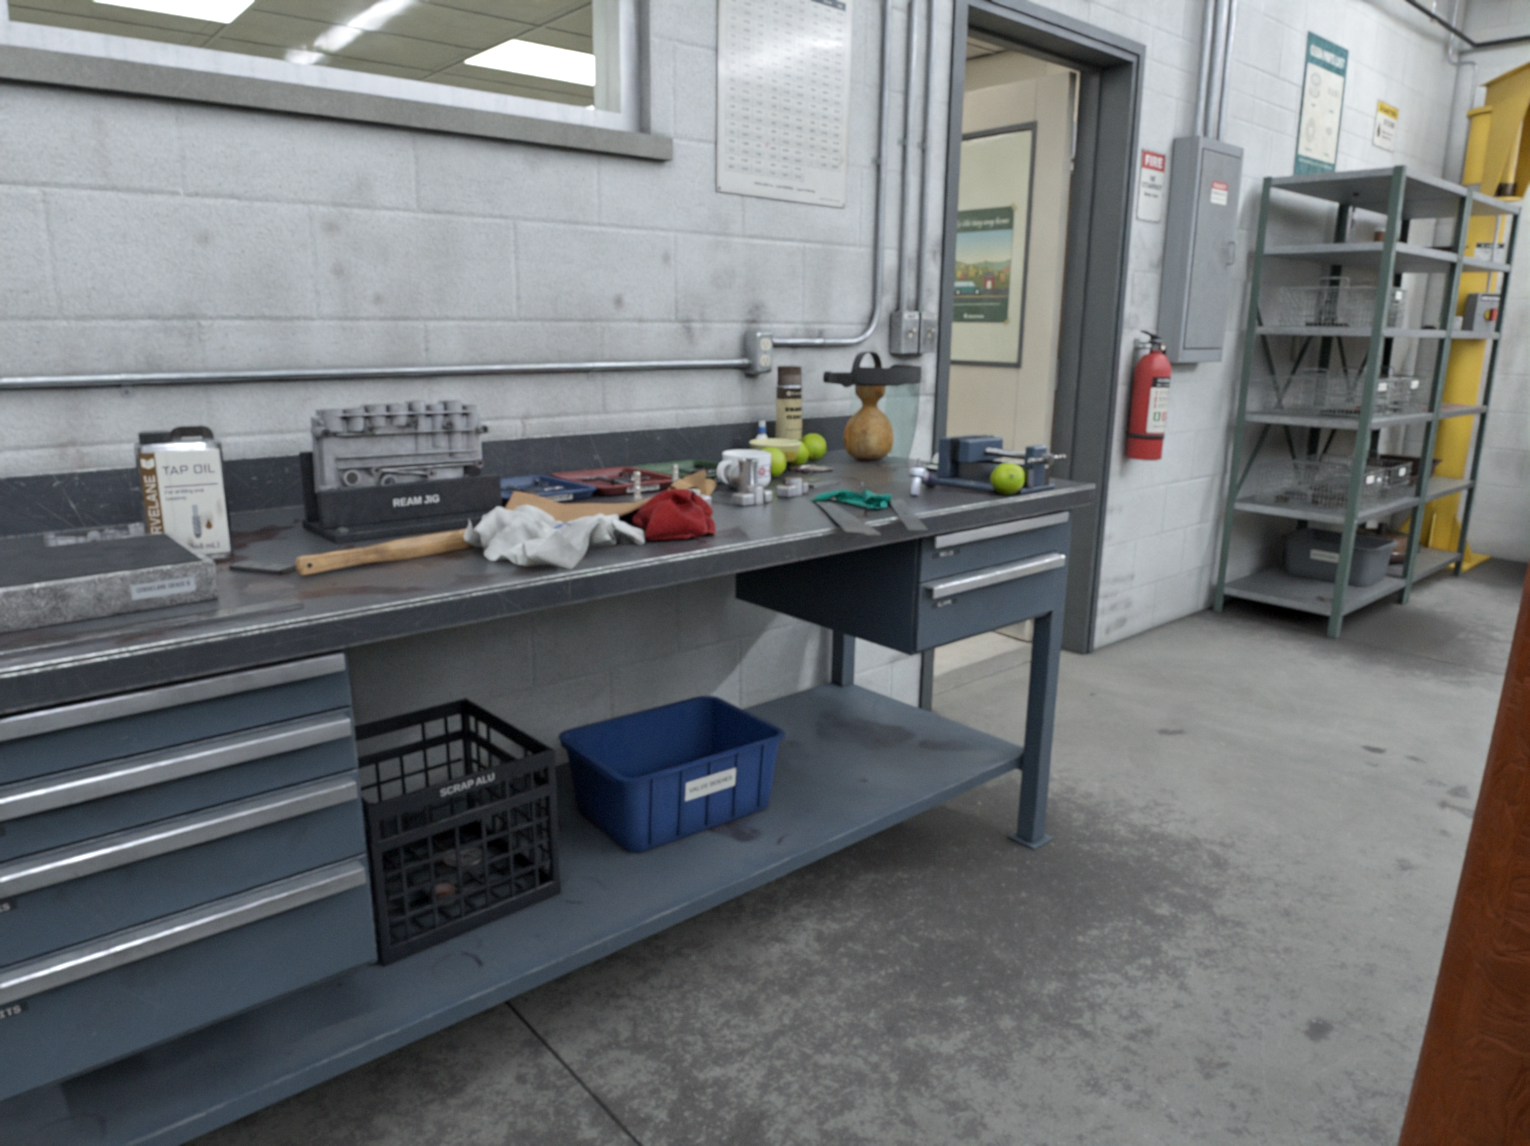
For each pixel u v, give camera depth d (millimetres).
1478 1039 299
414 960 1600
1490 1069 297
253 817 1174
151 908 1139
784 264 2527
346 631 1197
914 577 1949
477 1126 1546
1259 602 4603
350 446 1624
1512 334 5351
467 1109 1580
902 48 2652
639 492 1937
